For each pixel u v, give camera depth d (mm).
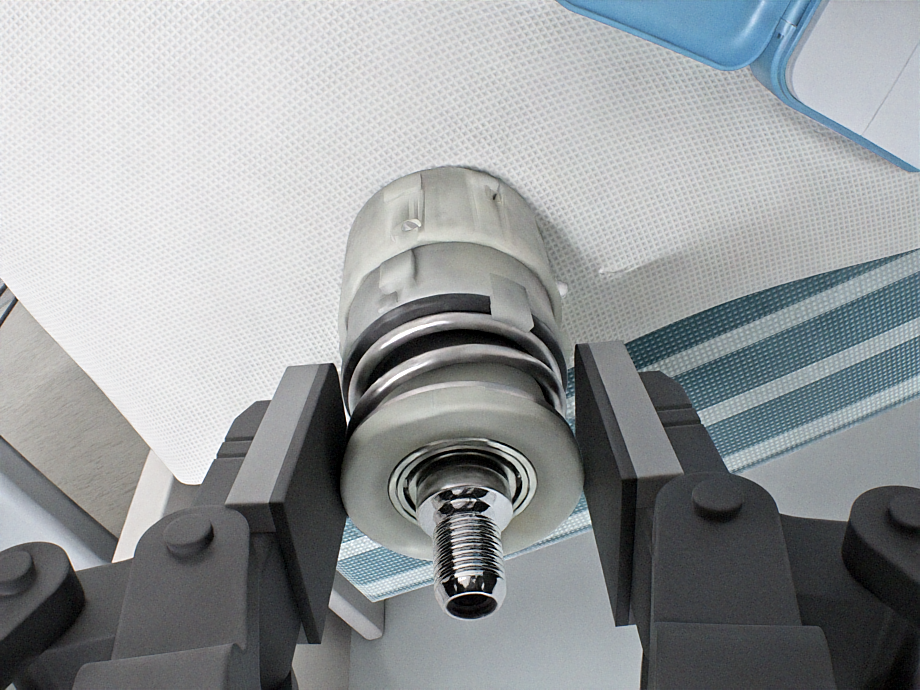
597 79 133
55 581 65
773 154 143
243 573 65
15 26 120
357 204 147
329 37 126
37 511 209
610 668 221
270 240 151
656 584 59
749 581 58
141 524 211
